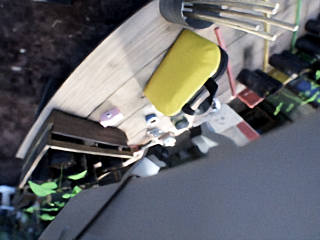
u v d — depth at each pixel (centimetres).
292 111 196.2
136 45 34.0
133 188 6.3
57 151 33.2
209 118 80.3
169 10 24.3
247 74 56.2
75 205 8.5
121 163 49.0
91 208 6.9
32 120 120.0
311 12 38.2
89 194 8.7
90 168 57.9
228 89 68.9
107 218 5.3
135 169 9.8
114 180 400.4
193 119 81.8
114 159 48.4
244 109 309.7
